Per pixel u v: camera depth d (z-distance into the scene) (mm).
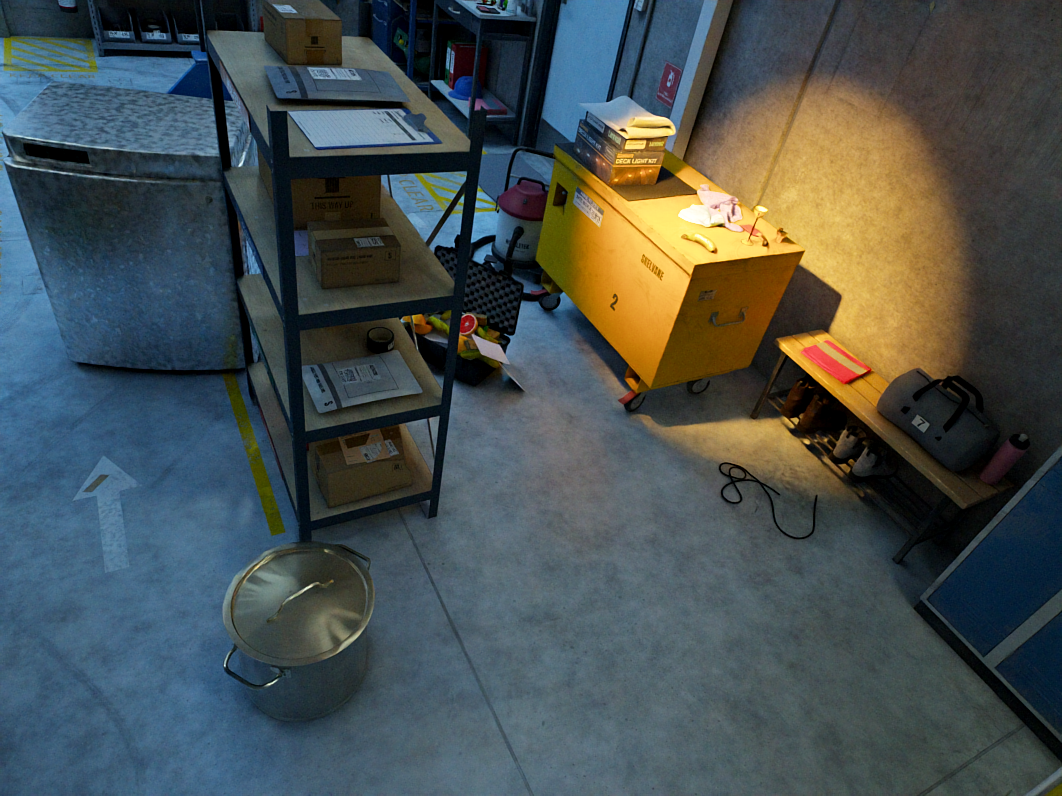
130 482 2575
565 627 2434
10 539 2325
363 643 2036
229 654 1854
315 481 2518
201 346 2943
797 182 3354
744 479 3138
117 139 2447
